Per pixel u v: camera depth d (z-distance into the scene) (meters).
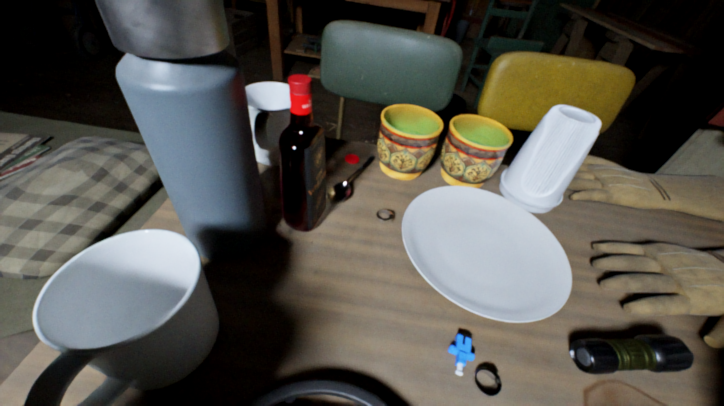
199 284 0.206
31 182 0.686
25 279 0.609
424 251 0.350
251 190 0.290
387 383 0.253
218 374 0.244
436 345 0.281
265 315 0.283
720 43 3.590
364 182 0.446
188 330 0.204
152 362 0.194
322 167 0.333
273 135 0.403
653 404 0.265
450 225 0.392
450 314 0.306
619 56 2.177
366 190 0.433
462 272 0.339
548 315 0.295
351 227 0.378
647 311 0.317
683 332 0.322
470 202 0.424
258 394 0.237
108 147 0.837
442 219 0.397
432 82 0.835
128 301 0.246
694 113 3.048
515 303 0.312
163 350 0.193
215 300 0.288
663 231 0.443
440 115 1.917
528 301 0.315
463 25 3.849
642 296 0.351
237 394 0.235
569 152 0.377
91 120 1.752
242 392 0.237
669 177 0.508
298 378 0.248
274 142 0.411
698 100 3.383
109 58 2.401
